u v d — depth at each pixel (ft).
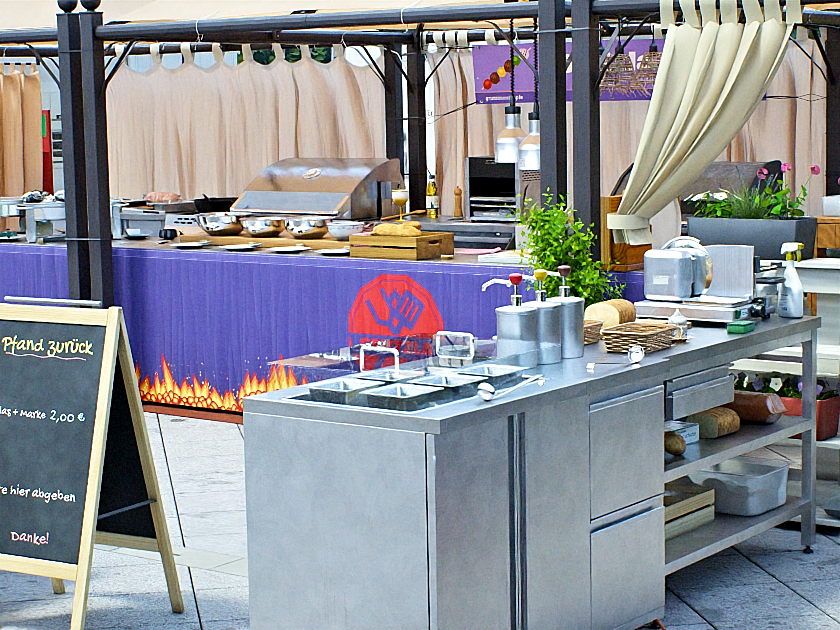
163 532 19.844
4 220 45.429
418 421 15.514
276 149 43.703
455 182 40.655
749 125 36.002
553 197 26.860
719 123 24.831
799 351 22.983
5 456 19.536
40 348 19.487
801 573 21.294
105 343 19.032
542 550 16.908
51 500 19.145
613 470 17.861
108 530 20.288
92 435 18.984
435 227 37.509
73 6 33.021
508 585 16.484
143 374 33.645
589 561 17.595
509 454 16.473
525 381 16.743
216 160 44.664
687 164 25.144
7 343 19.727
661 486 18.652
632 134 37.759
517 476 16.505
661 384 18.951
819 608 19.899
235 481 26.991
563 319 18.632
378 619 16.013
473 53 39.379
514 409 16.281
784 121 35.807
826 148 34.846
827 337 23.844
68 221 33.505
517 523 16.559
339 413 16.020
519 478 16.662
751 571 21.428
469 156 40.274
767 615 19.635
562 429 17.068
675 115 25.362
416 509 15.630
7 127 44.949
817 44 34.053
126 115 46.258
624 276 27.425
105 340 19.037
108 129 46.664
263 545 16.726
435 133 40.759
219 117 44.575
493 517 16.228
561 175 26.889
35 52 33.745
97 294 33.217
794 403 23.059
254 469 16.690
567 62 27.134
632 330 20.235
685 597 20.392
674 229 28.969
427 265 29.571
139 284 33.475
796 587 20.712
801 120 35.451
